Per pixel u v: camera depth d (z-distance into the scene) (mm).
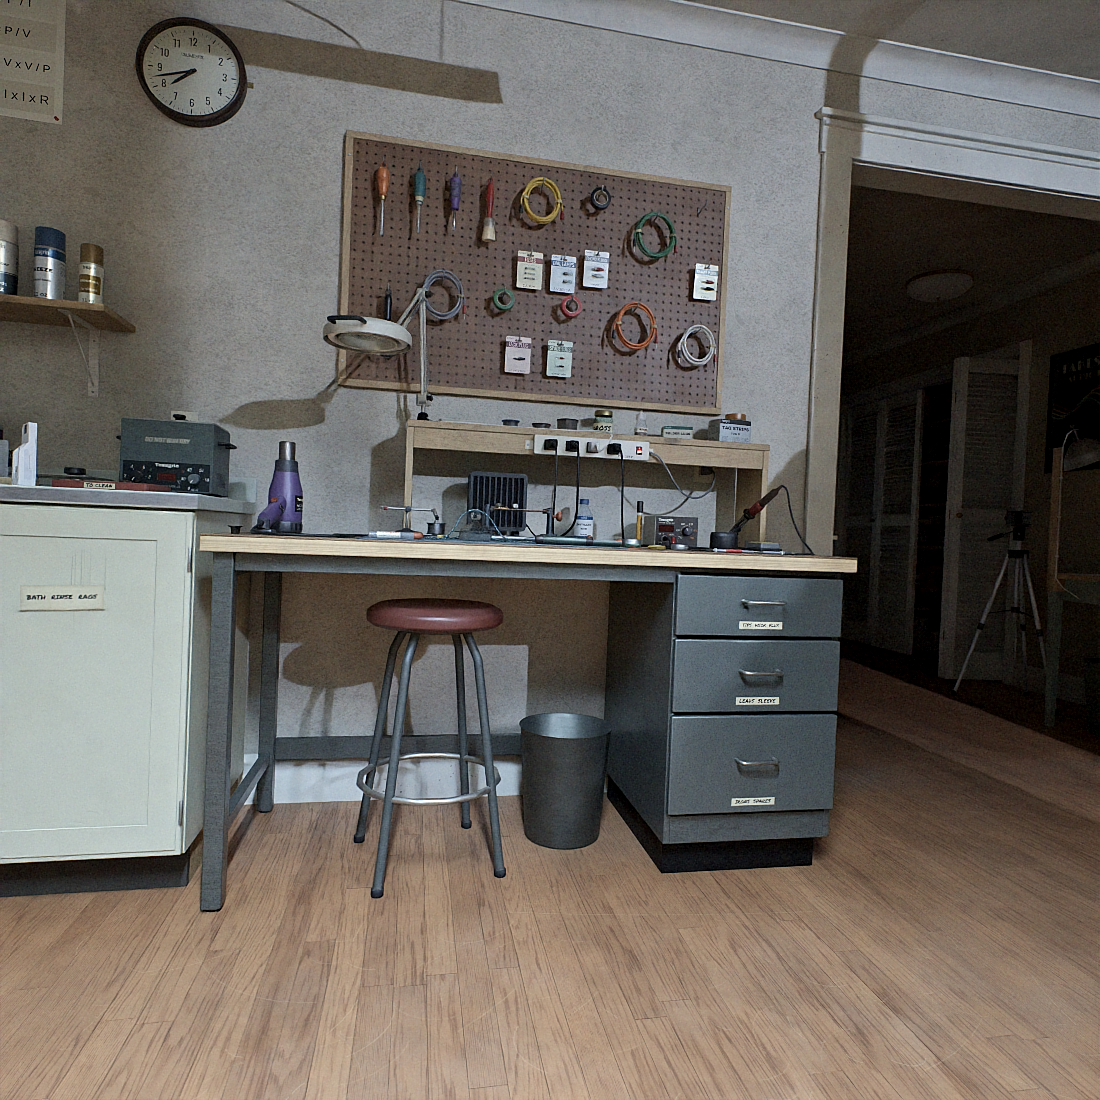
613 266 2173
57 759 1420
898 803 2226
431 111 2076
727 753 1655
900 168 2376
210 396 1978
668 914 1511
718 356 2242
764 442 2306
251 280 1991
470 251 2087
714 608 1640
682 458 2040
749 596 1657
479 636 2140
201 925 1402
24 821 1412
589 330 2163
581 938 1408
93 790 1434
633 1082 1044
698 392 2236
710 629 1640
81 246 1796
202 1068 1039
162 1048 1075
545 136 2143
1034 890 1693
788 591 1676
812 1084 1056
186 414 1962
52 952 1300
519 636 2164
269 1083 1016
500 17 2108
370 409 2062
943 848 1906
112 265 1922
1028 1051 1148
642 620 1852
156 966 1270
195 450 1686
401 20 2054
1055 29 2203
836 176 2312
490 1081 1035
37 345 1892
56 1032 1101
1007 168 2435
